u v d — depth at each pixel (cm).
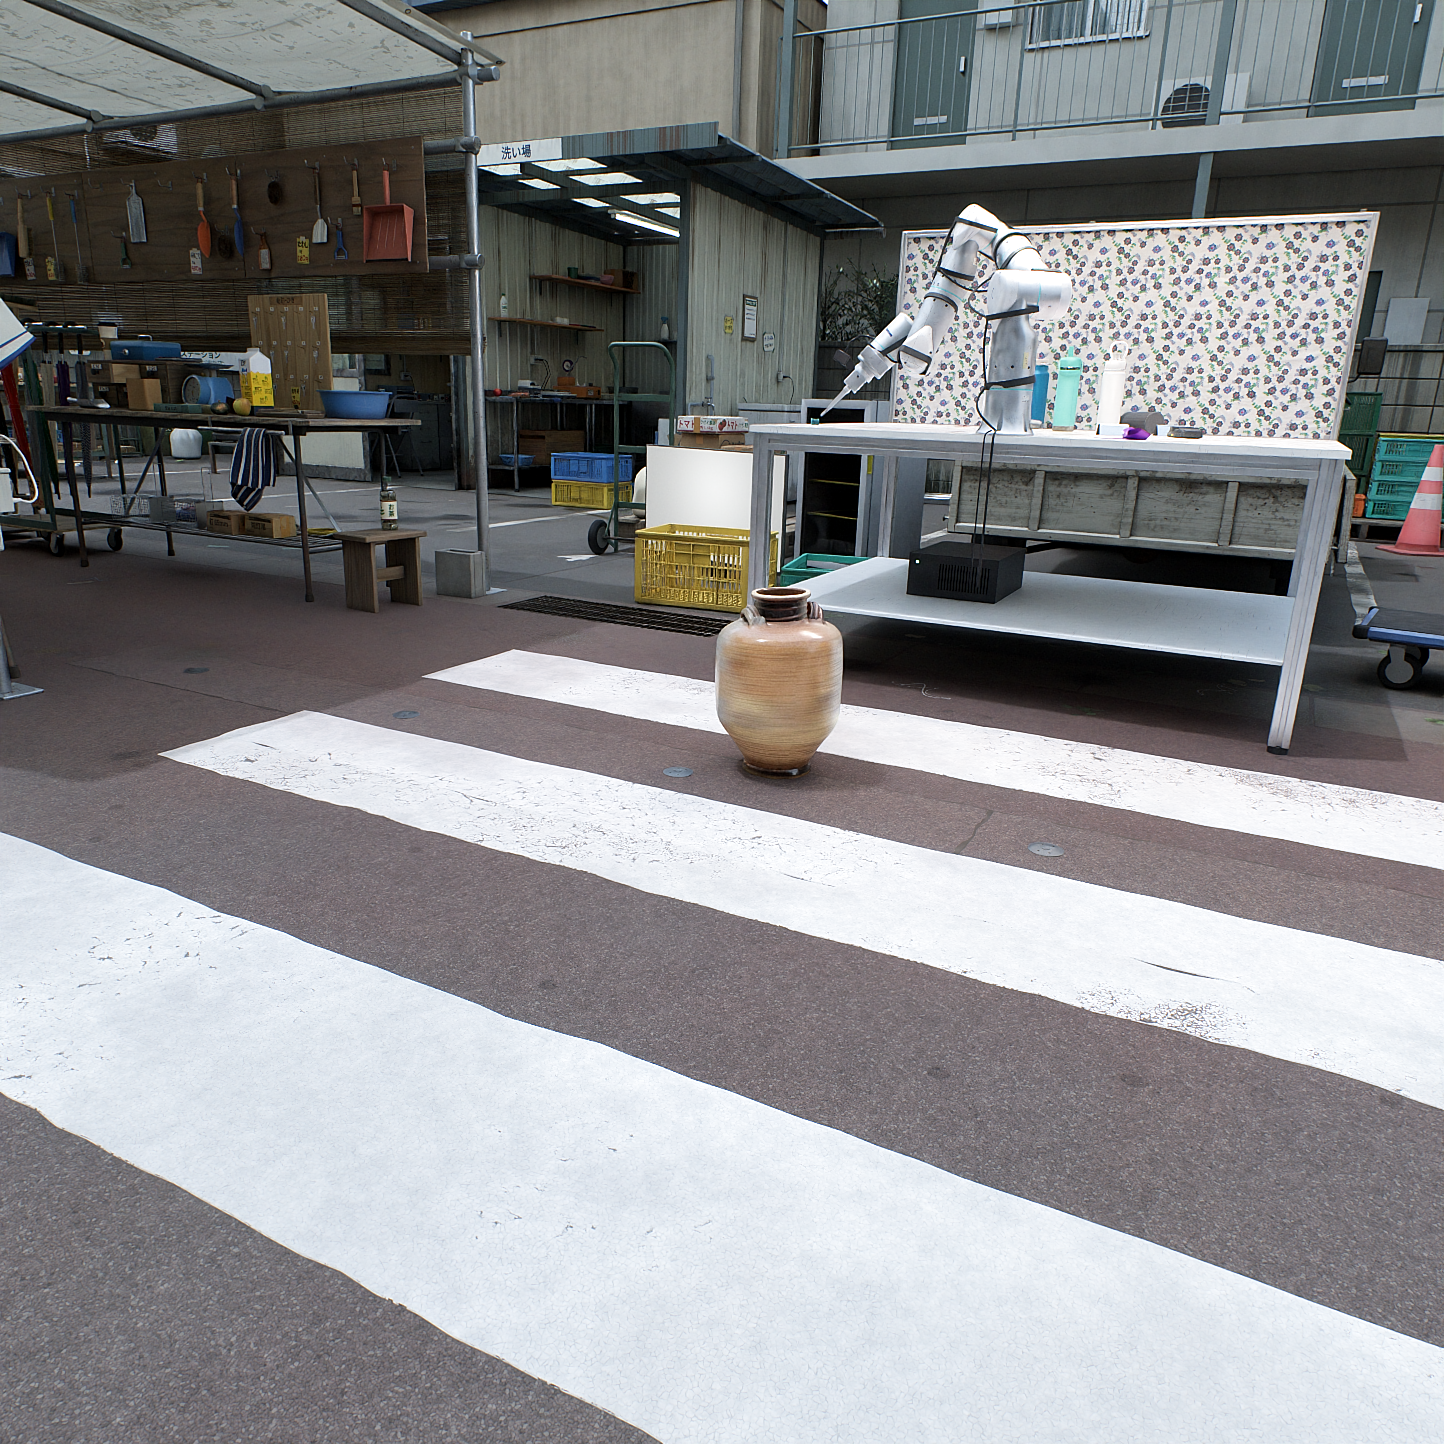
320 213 453.0
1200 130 916.1
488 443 959.4
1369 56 949.9
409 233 427.0
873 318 1052.3
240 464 411.5
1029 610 336.8
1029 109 977.5
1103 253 383.9
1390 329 973.5
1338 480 258.0
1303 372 364.7
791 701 237.0
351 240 448.8
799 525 563.3
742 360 899.8
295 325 466.5
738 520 509.2
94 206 517.0
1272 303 363.9
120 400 497.5
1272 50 883.2
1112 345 362.7
